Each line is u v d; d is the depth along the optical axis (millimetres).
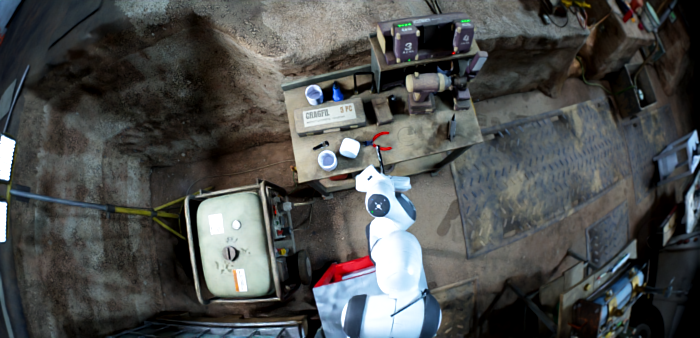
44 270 1479
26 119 1566
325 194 1948
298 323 1643
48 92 1669
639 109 1039
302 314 1910
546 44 1160
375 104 1225
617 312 437
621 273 633
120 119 2073
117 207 1456
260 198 1648
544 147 1691
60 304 1489
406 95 1235
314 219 2068
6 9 2002
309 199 2108
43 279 1442
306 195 2120
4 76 1637
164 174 2463
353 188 2050
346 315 529
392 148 1203
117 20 1248
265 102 1940
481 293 1623
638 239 1039
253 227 1558
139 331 1556
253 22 1317
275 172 2215
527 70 1566
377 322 493
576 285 783
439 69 1176
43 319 1290
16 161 1460
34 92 1627
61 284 1566
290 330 1521
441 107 1182
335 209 2048
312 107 1262
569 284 1128
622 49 996
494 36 1182
